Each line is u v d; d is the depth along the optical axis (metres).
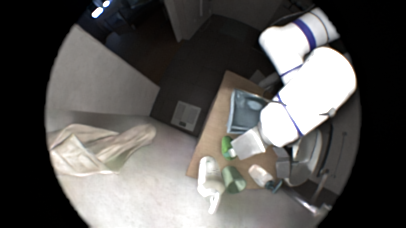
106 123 0.324
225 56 1.153
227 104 0.322
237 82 0.325
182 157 0.464
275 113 0.119
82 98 0.188
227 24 1.182
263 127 0.147
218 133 0.318
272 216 0.113
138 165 0.236
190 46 1.159
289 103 0.094
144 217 0.076
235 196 0.247
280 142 0.118
